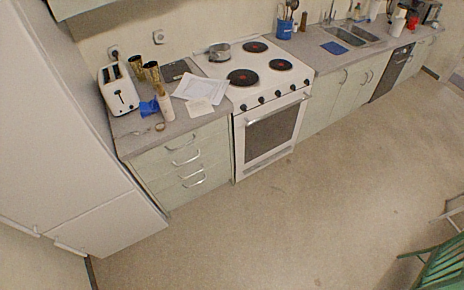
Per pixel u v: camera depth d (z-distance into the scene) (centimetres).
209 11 125.7
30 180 66.0
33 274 78.3
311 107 160.8
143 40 116.9
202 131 114.6
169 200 144.0
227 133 127.5
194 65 133.1
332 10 178.0
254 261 143.5
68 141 66.9
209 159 135.9
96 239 116.6
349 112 232.9
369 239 148.0
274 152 174.5
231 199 174.1
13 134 52.4
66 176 75.6
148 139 95.8
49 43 54.2
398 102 248.6
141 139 95.9
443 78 277.5
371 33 172.7
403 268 130.8
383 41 162.9
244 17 141.6
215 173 151.7
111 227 116.7
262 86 117.6
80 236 105.9
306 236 153.3
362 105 243.2
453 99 258.3
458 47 236.8
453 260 92.4
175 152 114.4
